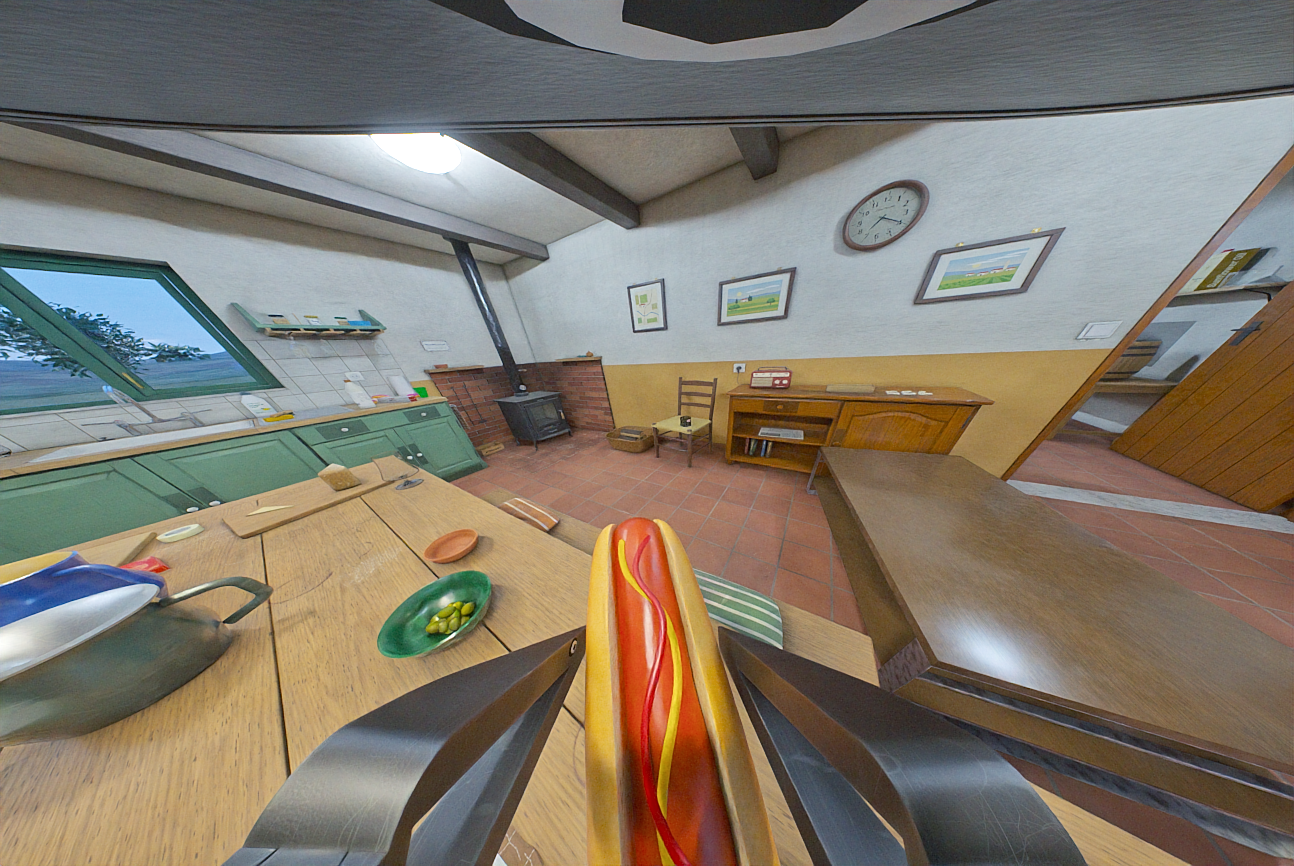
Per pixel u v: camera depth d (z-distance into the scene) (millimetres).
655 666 79
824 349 1600
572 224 1894
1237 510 1244
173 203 1308
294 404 1747
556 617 370
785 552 1190
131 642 287
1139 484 1483
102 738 277
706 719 75
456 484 2080
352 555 523
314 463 1499
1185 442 1517
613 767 64
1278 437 1222
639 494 1749
